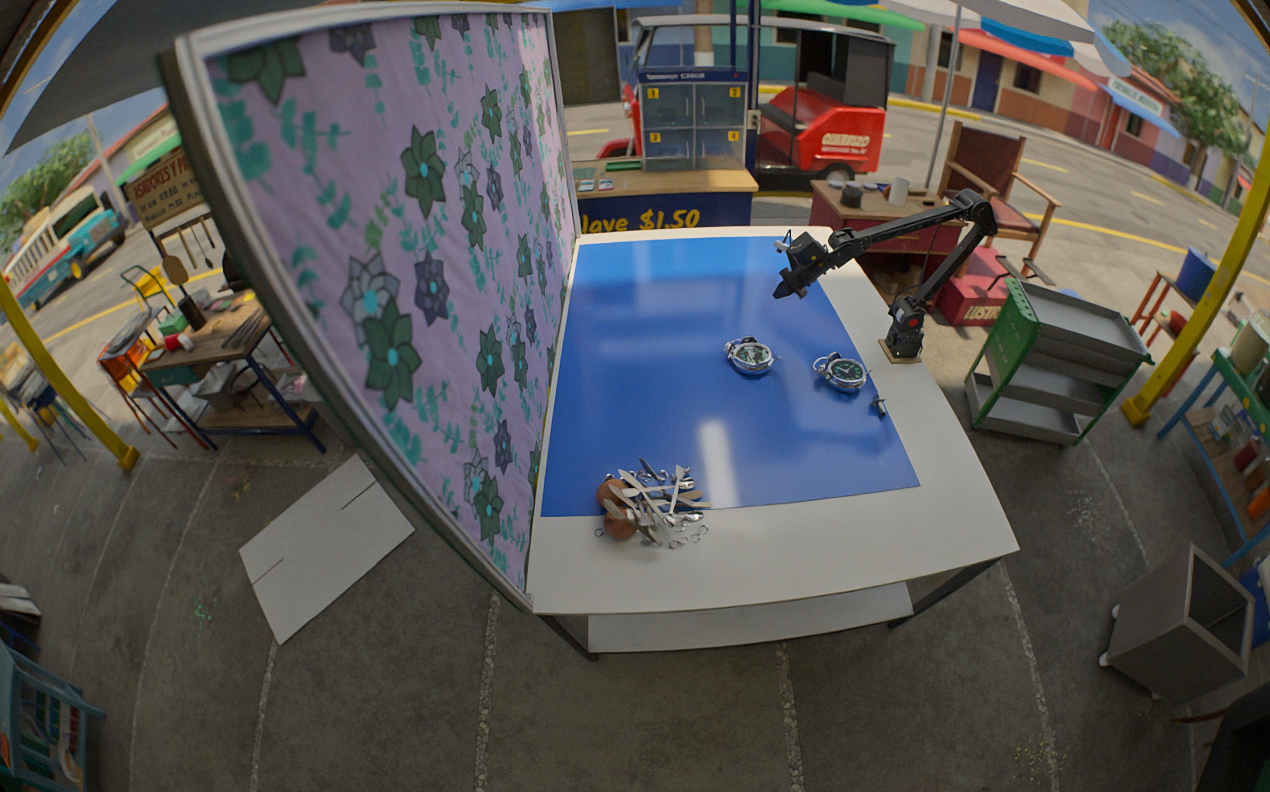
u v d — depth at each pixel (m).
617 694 1.332
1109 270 3.250
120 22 0.523
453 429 0.641
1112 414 1.970
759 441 1.132
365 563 1.678
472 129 0.711
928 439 1.096
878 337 1.397
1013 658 1.204
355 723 1.181
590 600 0.868
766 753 1.143
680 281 1.659
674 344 1.409
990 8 1.066
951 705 1.142
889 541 0.908
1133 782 0.553
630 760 1.158
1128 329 1.411
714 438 1.147
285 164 0.282
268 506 1.873
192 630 1.313
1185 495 1.452
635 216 2.227
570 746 1.195
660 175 2.230
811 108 3.662
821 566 0.887
